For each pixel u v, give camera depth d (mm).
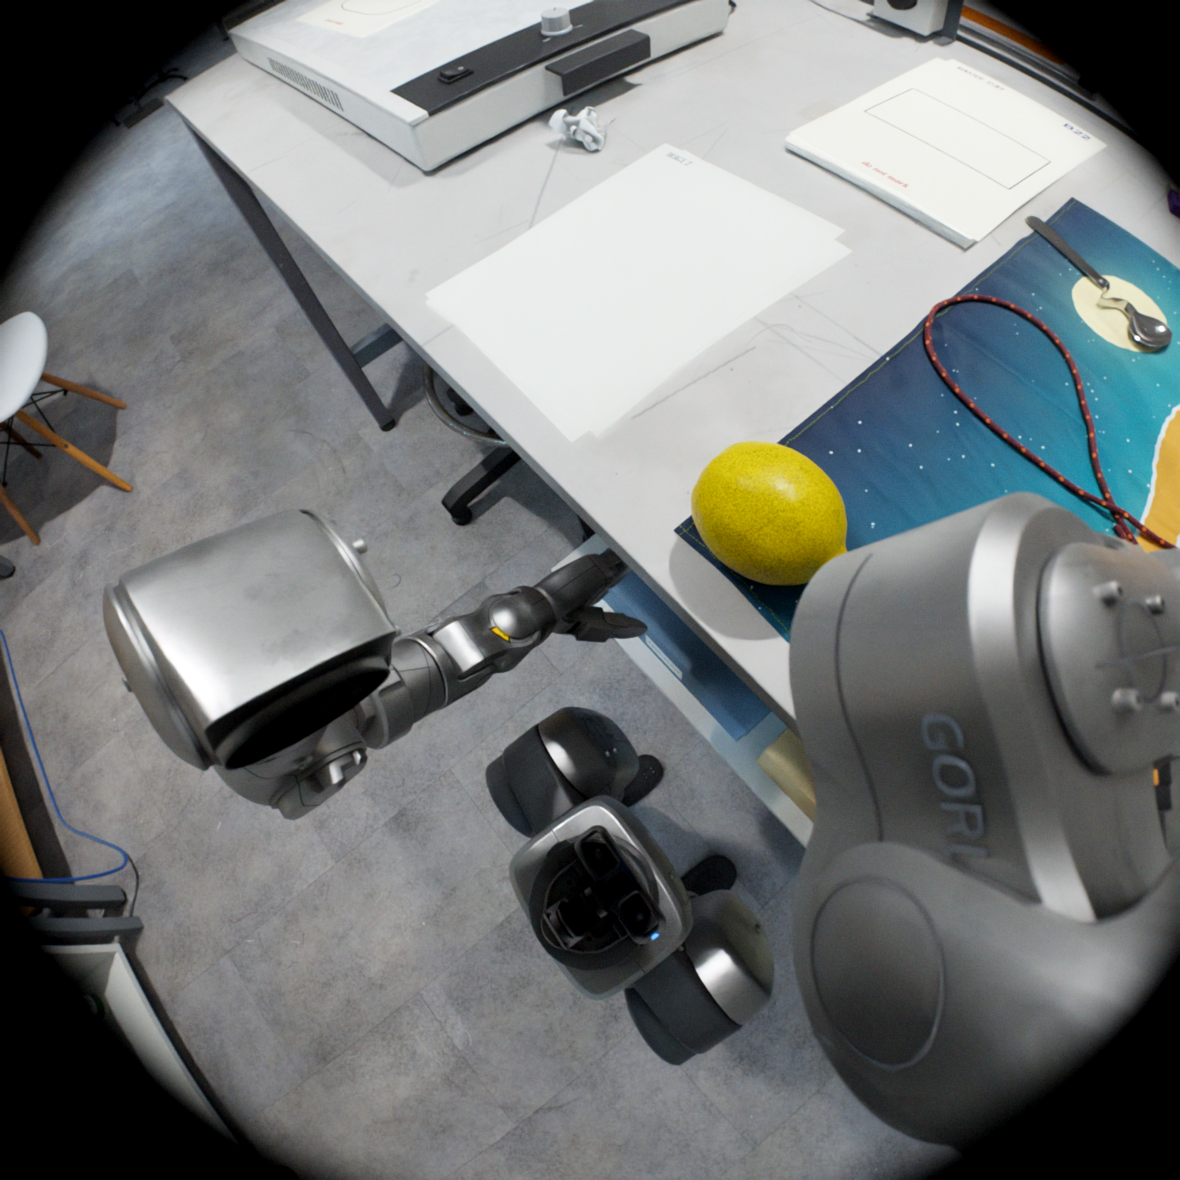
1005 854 73
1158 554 119
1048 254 459
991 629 76
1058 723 75
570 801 505
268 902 1145
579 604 532
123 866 1129
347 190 572
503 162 565
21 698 1372
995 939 66
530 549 1425
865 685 91
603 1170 917
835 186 513
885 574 96
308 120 650
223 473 1600
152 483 1613
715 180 522
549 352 450
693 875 1092
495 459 1396
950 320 435
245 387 1728
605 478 404
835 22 661
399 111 518
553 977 1061
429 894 1136
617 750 582
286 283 1133
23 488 1669
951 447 392
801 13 676
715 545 335
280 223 2066
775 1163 899
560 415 427
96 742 1310
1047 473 378
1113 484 371
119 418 1738
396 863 1163
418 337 473
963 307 442
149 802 1244
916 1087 67
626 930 376
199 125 693
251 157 628
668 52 629
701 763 1198
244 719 154
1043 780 72
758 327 448
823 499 308
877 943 77
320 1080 1002
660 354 441
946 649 79
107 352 1881
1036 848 70
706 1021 443
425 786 1221
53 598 1488
